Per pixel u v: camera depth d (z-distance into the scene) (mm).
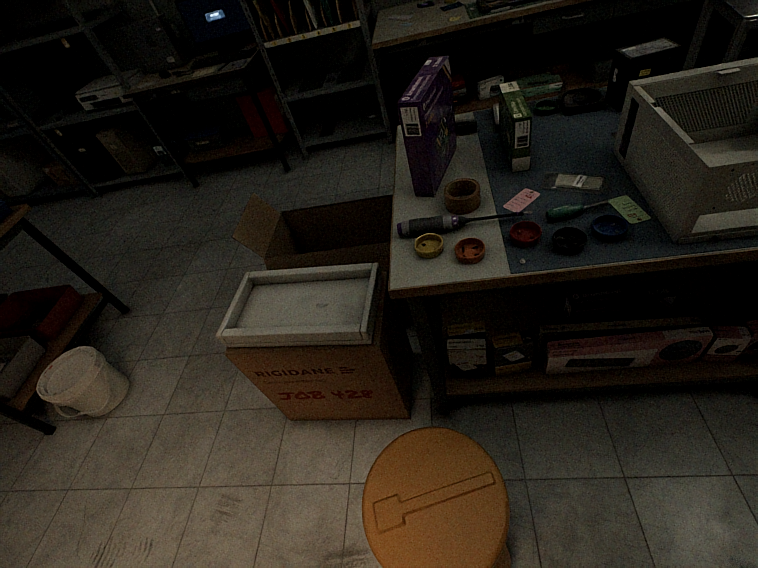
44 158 3260
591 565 1085
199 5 2537
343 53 2872
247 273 1319
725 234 772
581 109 1199
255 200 1571
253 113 2879
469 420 1424
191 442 1599
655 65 1079
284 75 3002
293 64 2941
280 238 1627
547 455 1293
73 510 1508
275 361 1203
